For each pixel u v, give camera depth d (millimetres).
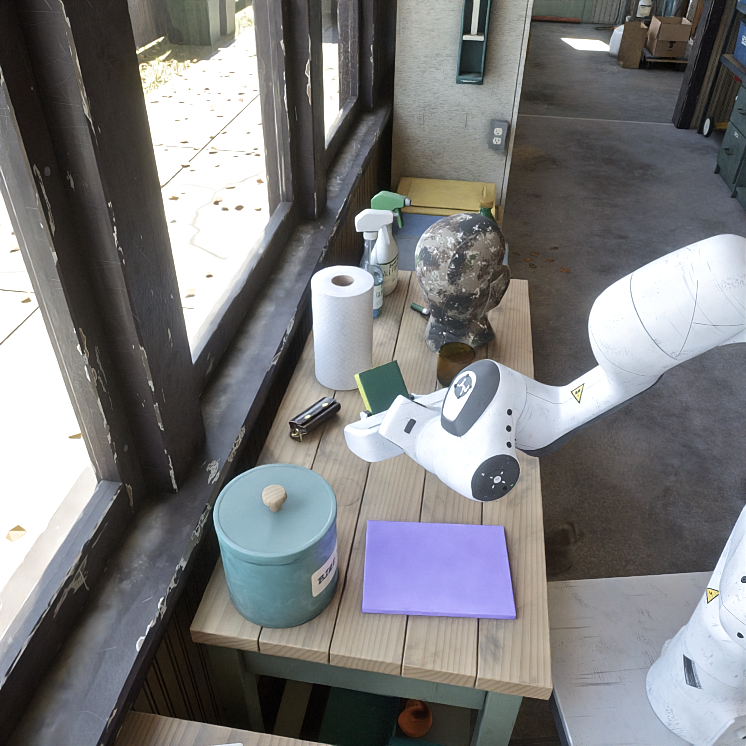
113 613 910
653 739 961
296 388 1429
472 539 1105
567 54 7651
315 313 1346
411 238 2263
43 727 789
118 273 839
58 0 653
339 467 1246
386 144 3281
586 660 1056
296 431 1309
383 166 3256
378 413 1067
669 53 6979
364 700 1621
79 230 810
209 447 1169
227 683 1097
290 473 999
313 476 995
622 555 2121
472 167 2959
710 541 2168
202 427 1165
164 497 1077
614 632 1095
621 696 1010
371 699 1623
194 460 1143
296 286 1611
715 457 2476
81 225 805
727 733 934
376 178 3053
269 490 932
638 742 957
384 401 1101
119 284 849
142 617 906
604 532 2193
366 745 1538
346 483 1214
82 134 734
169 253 958
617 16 8977
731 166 4417
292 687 1648
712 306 639
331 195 2047
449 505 1176
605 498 2311
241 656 1060
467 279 1386
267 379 1333
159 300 942
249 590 937
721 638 855
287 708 1607
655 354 693
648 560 2107
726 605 746
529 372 1484
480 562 1069
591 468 2424
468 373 887
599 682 1027
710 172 4773
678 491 2340
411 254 2155
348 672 1044
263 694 1754
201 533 1038
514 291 1762
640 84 6656
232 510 941
